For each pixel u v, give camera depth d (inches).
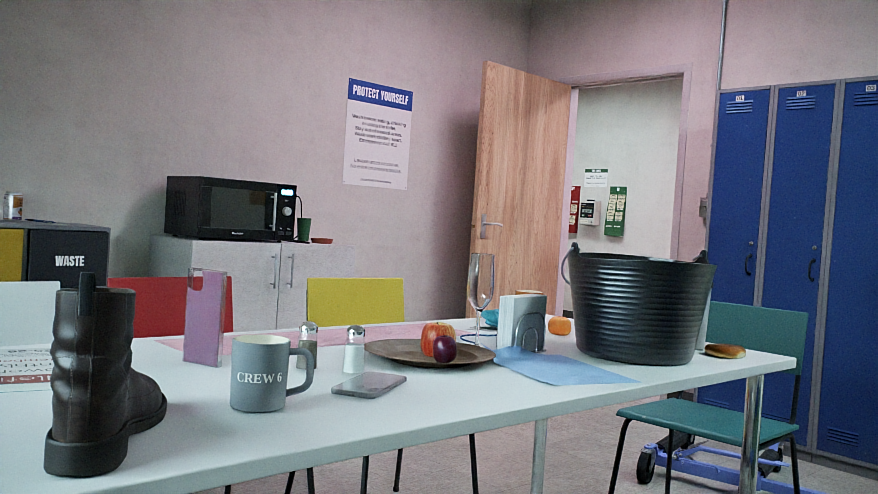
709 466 122.54
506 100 187.40
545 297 68.35
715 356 71.80
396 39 183.88
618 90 321.96
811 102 143.19
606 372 60.08
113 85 139.42
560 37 208.98
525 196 195.22
